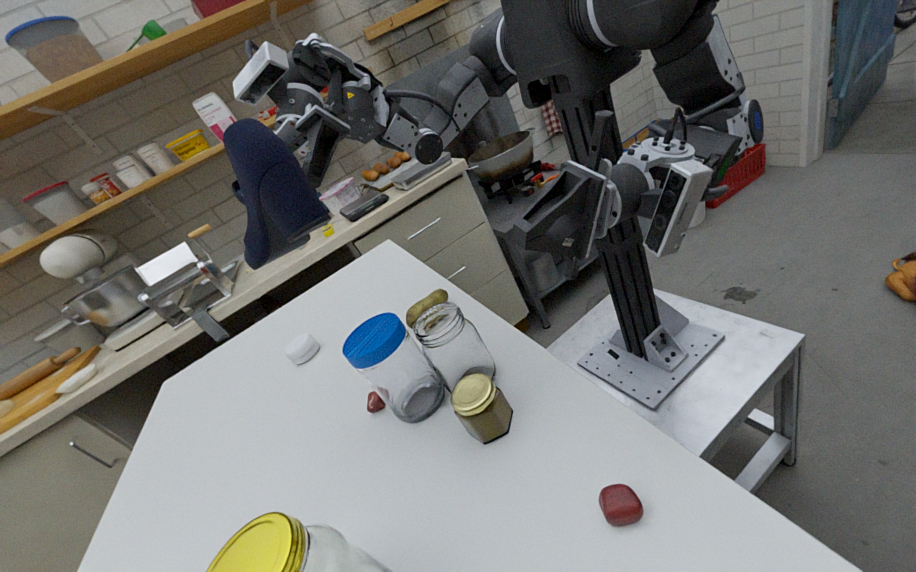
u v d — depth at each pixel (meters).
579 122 0.598
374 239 1.334
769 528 0.297
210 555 0.513
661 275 1.791
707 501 0.328
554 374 0.511
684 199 0.335
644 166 0.362
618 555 0.324
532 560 0.348
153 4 1.324
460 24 1.794
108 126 1.369
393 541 0.419
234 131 0.379
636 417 0.415
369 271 1.112
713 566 0.293
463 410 0.438
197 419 0.835
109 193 1.349
